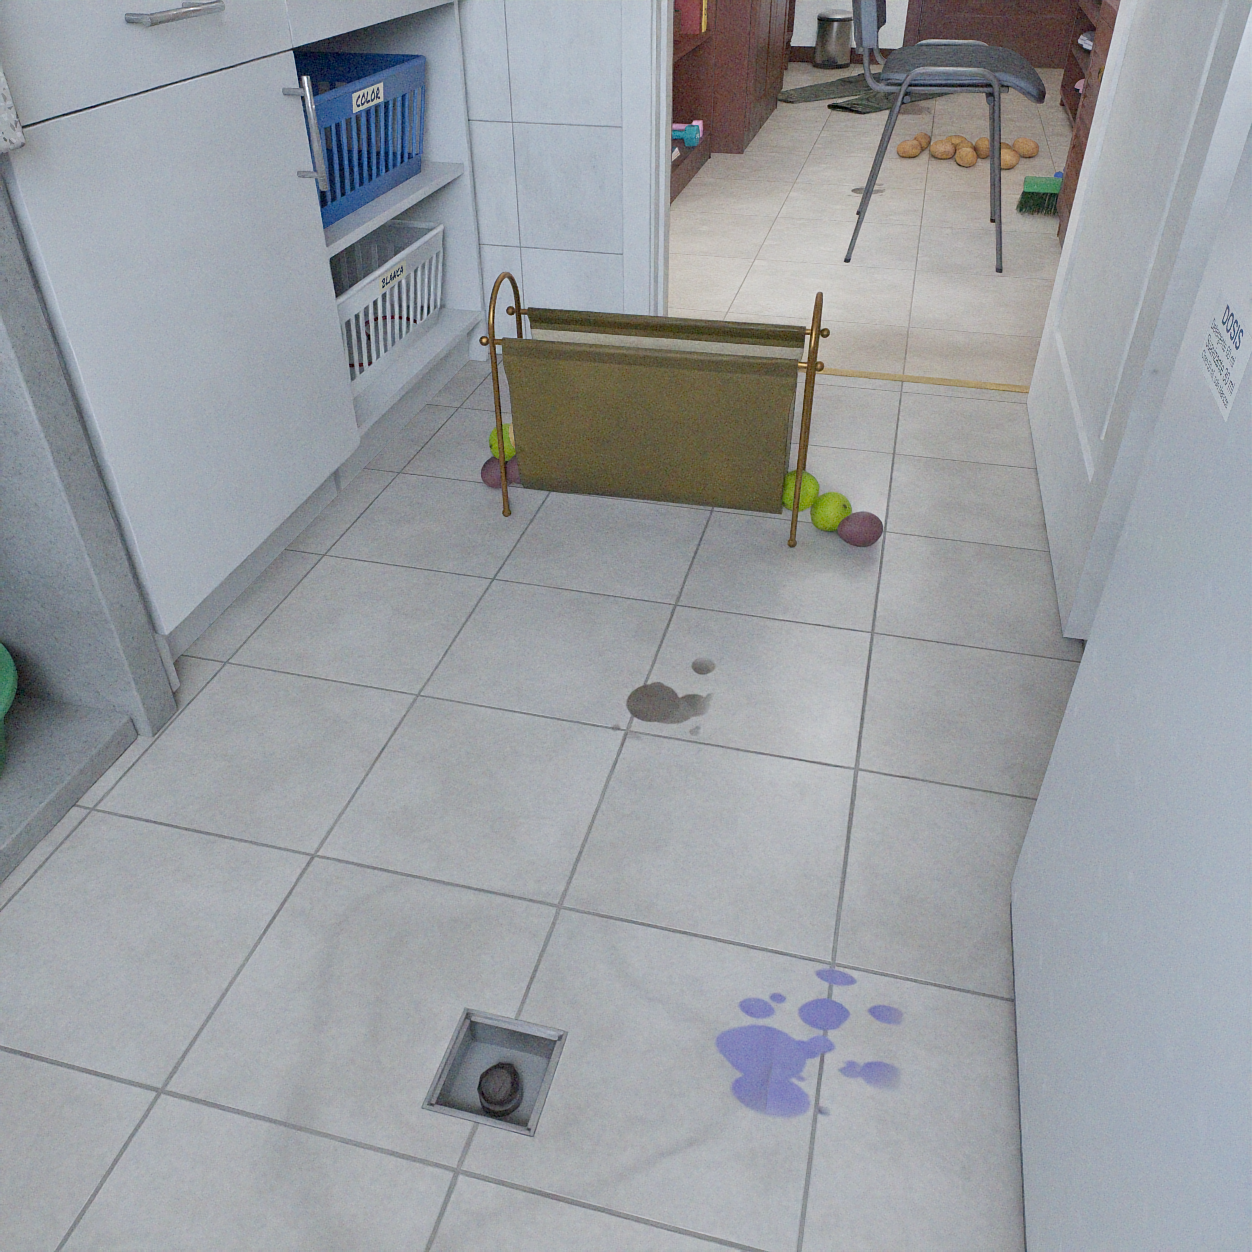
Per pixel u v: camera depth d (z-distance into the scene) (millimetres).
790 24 5566
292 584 1687
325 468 1748
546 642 1557
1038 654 1523
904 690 1460
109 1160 941
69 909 1167
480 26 2062
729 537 1792
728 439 1677
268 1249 880
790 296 2767
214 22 1321
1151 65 1502
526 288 2351
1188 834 600
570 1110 975
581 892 1180
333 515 1864
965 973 1090
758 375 1596
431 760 1355
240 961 1110
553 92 2098
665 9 2000
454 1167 933
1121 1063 659
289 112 1504
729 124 4036
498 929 1140
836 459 2019
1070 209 2874
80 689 1371
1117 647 819
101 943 1130
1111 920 726
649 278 2254
